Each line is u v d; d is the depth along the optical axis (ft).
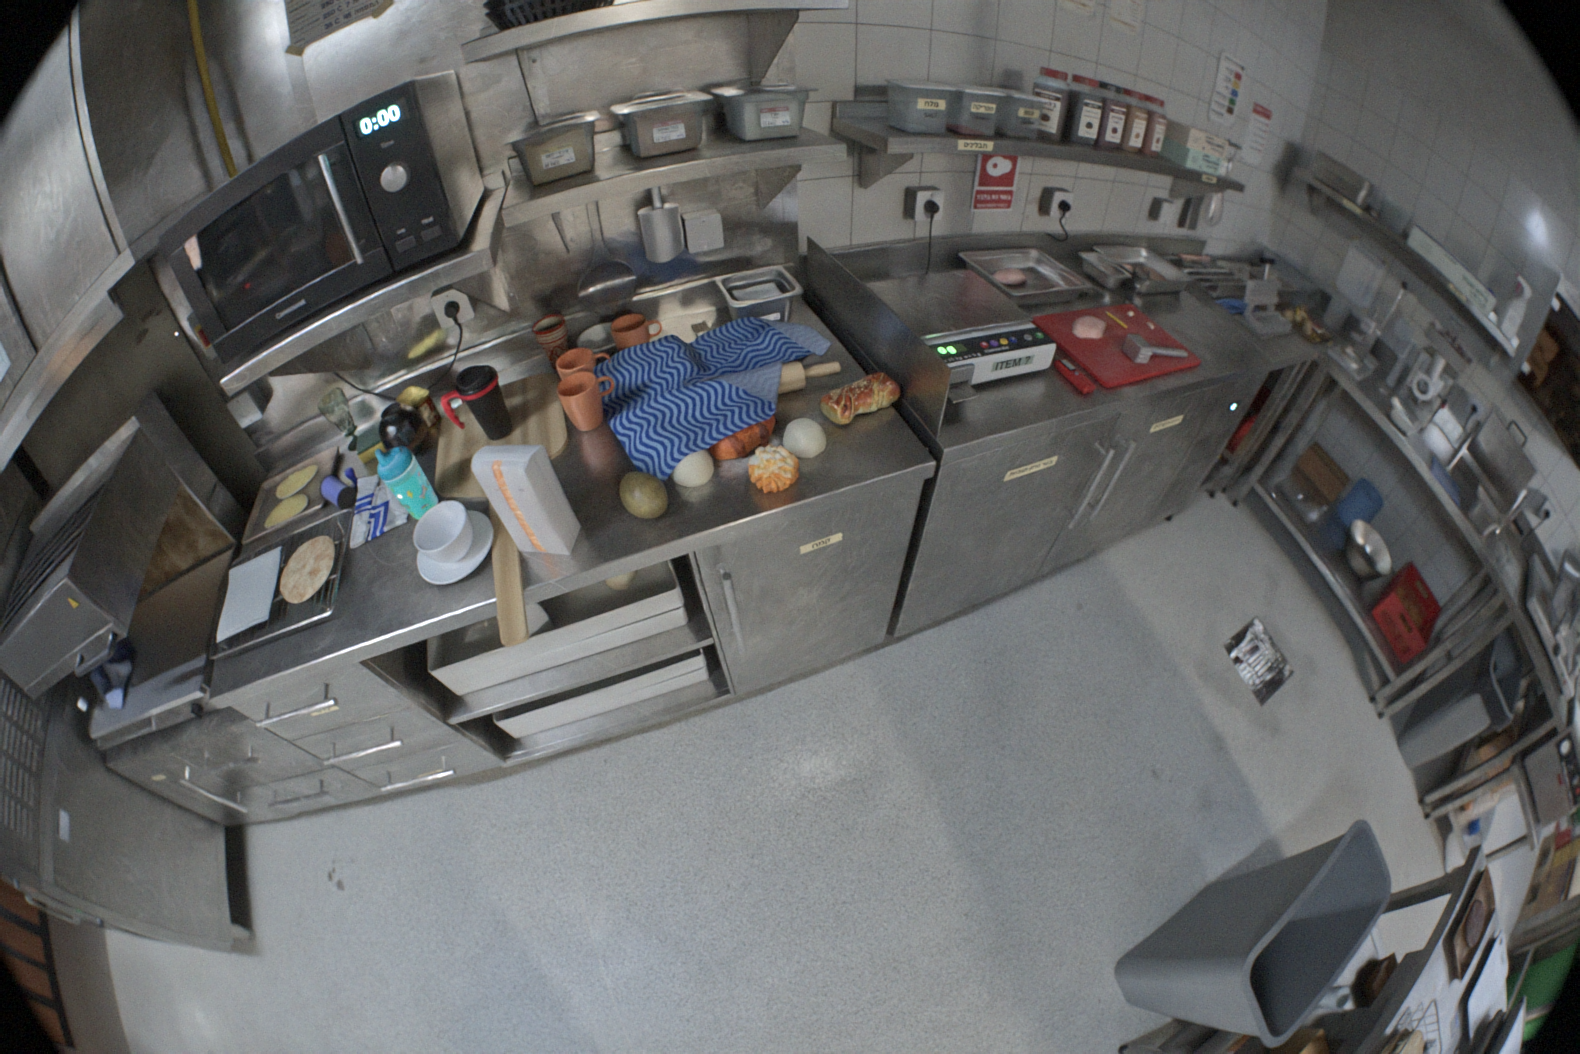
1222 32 2.925
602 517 2.961
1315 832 3.764
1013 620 5.794
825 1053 3.268
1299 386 6.364
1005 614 5.845
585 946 3.832
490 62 2.214
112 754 2.006
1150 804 4.399
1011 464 3.625
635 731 5.145
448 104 1.977
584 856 4.363
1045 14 2.868
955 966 3.699
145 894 1.738
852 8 2.674
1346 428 5.653
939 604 4.988
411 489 2.759
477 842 4.353
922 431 3.406
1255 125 4.043
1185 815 4.262
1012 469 3.680
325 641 2.458
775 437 3.308
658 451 3.091
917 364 3.184
